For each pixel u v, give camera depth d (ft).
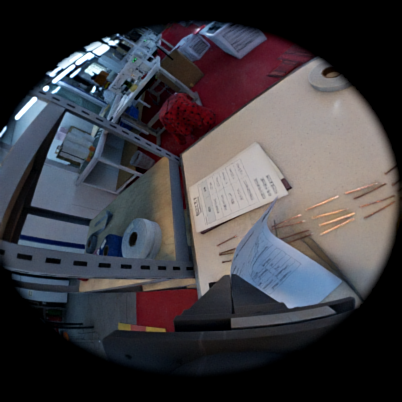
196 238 1.329
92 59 34.460
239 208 1.118
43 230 6.174
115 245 1.742
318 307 0.207
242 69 6.137
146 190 2.001
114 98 10.250
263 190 1.044
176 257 1.286
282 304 0.260
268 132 1.198
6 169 0.764
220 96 6.496
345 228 0.715
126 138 1.721
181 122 5.556
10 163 0.791
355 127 0.798
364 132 0.759
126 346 0.187
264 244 0.876
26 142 0.905
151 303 5.161
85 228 7.412
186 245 1.419
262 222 0.712
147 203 1.875
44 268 0.701
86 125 13.975
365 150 0.740
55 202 7.010
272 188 1.007
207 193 1.372
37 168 1.882
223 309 0.276
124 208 2.271
